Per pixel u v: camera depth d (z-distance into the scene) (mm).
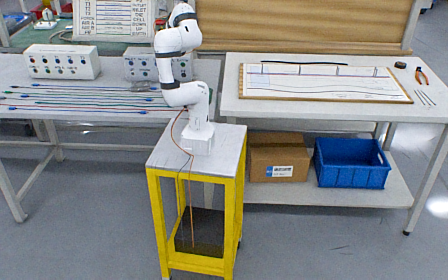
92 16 2080
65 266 2026
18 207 2220
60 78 2069
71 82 2038
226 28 2346
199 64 2250
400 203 2163
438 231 2257
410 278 1990
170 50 1305
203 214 1911
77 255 2086
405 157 2849
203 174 1428
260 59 2196
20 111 1785
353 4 2230
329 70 2046
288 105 1760
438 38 4966
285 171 2251
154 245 2148
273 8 2263
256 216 2339
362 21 2286
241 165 1779
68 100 1877
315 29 2326
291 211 2377
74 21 2087
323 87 1881
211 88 2000
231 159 1485
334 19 2286
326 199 2183
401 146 2965
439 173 2700
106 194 2484
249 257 2088
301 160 2206
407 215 2361
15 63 2232
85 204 2407
